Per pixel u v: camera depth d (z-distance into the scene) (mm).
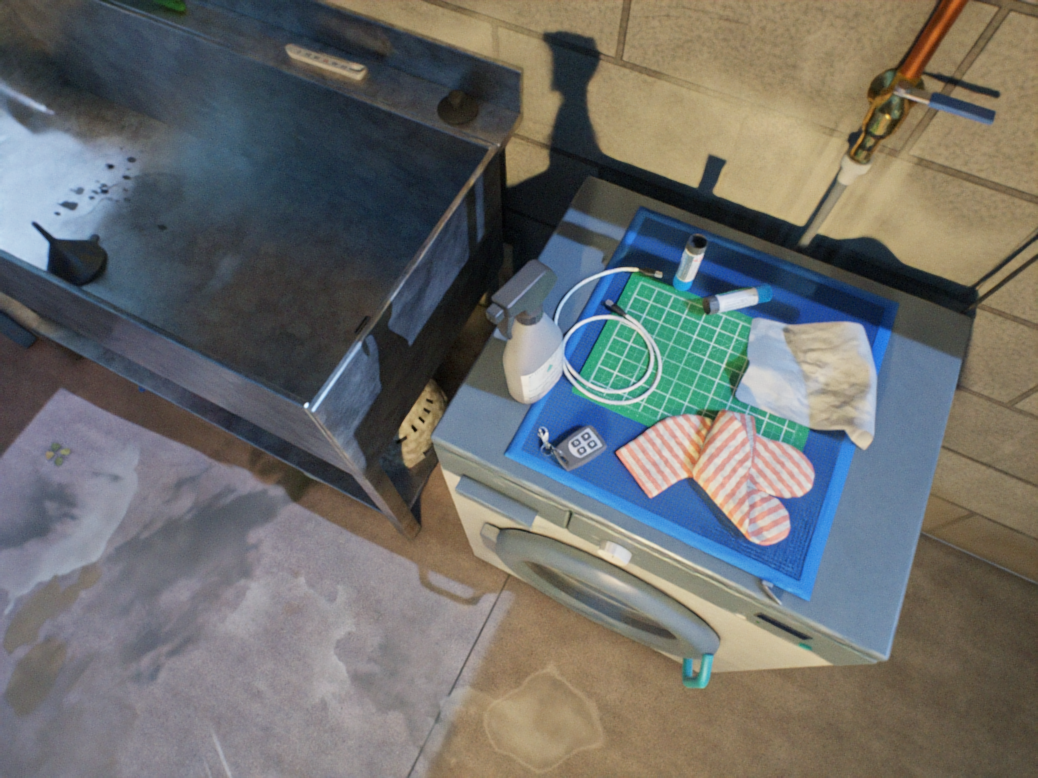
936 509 1485
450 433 822
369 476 1125
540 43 930
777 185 941
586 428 807
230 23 1153
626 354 864
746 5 753
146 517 1644
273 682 1476
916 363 858
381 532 1621
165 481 1684
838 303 899
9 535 1626
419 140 1084
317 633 1520
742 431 785
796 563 742
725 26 785
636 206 977
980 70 695
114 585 1572
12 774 1403
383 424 1069
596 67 920
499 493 878
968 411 1158
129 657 1500
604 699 1454
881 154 828
